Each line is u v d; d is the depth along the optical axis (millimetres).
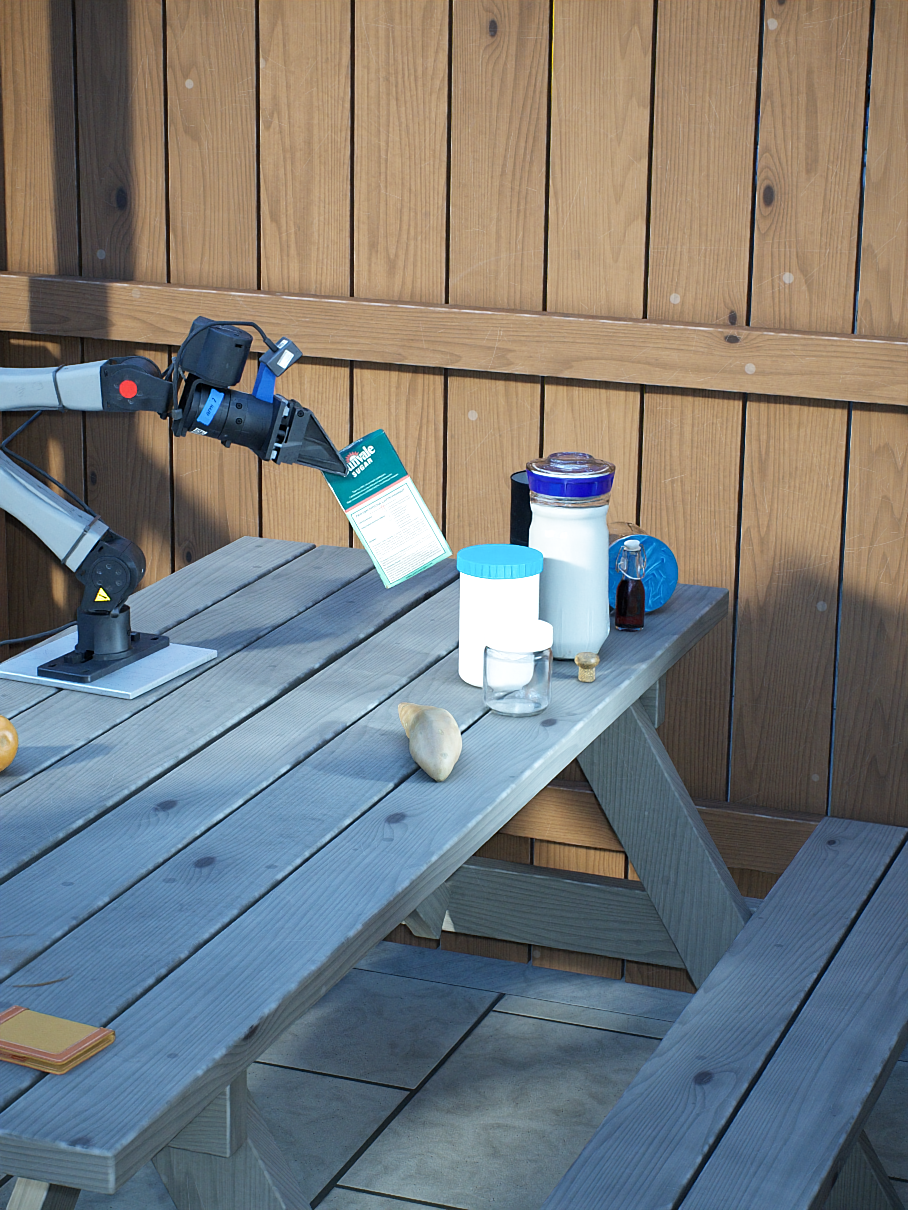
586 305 3853
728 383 3763
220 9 3944
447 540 4023
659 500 3886
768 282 3749
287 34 3916
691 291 3792
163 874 2605
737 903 3442
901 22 3597
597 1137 2757
